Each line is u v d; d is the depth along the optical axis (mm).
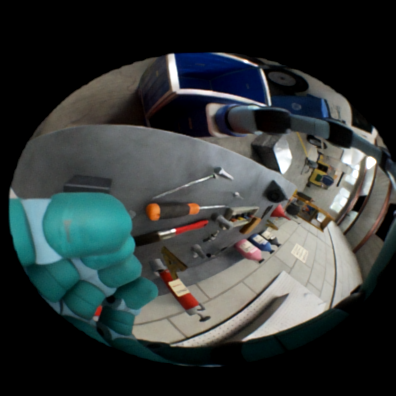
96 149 87
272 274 606
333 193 4346
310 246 1078
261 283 526
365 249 779
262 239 696
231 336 168
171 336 149
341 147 147
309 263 757
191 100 274
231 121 326
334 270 644
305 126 186
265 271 627
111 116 399
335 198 4317
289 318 228
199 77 274
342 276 518
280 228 1346
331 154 1955
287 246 976
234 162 232
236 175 264
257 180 330
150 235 225
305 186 5757
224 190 277
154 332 150
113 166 118
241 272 596
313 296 356
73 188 71
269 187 412
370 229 844
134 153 123
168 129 619
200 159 187
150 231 233
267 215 646
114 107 343
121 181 138
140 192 168
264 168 310
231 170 244
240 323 247
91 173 103
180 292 297
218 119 341
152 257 299
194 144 161
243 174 276
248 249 595
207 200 268
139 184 158
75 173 86
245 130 343
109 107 317
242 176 279
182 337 154
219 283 497
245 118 289
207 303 367
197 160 185
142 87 221
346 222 2917
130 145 112
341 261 823
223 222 294
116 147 103
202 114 342
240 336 149
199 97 243
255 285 509
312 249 1018
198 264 564
